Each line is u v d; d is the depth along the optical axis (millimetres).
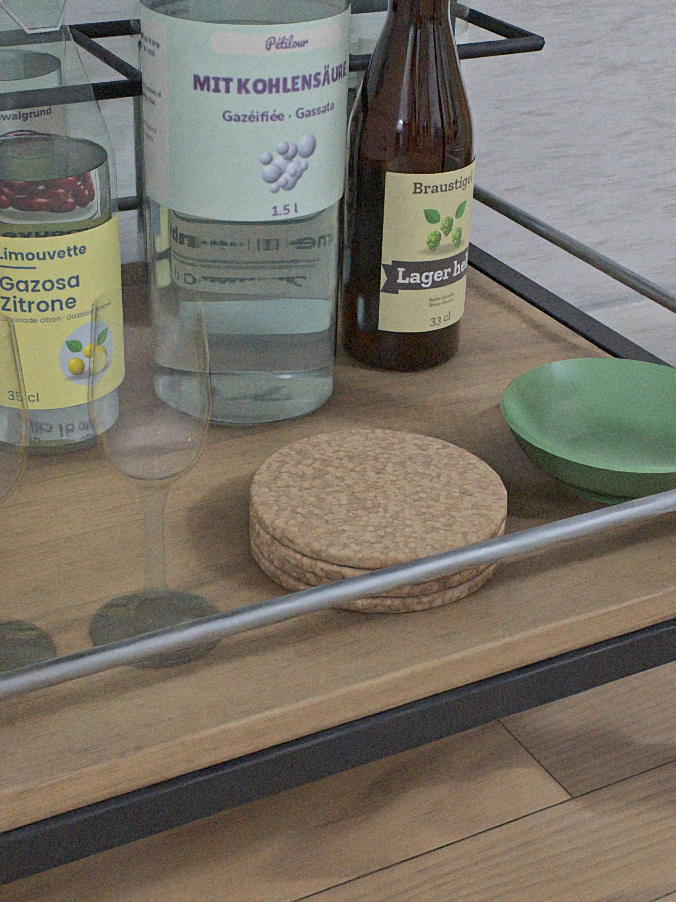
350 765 539
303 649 545
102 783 491
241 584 580
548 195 1045
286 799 727
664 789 742
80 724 505
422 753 759
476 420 703
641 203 1088
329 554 559
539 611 570
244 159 624
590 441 672
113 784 494
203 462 661
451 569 528
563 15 986
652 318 1127
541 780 745
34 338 629
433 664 542
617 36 1014
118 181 888
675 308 732
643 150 1068
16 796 477
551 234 809
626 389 690
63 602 566
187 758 504
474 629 559
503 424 701
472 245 897
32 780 480
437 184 698
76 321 632
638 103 1047
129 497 633
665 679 819
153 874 682
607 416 686
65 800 487
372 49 778
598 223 1077
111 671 530
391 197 701
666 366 687
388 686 535
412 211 702
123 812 497
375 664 539
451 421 702
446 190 702
